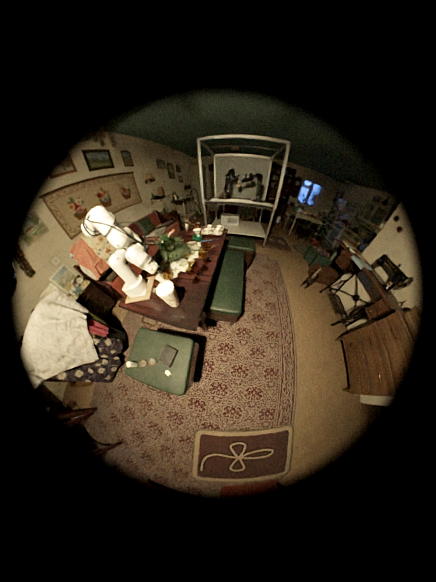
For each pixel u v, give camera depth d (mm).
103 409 418
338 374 589
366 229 1199
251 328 1019
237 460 281
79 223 595
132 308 517
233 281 851
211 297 763
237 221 2097
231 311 700
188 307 521
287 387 644
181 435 429
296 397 574
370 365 308
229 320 861
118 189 891
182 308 518
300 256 1843
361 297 726
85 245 534
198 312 504
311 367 713
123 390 599
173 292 436
